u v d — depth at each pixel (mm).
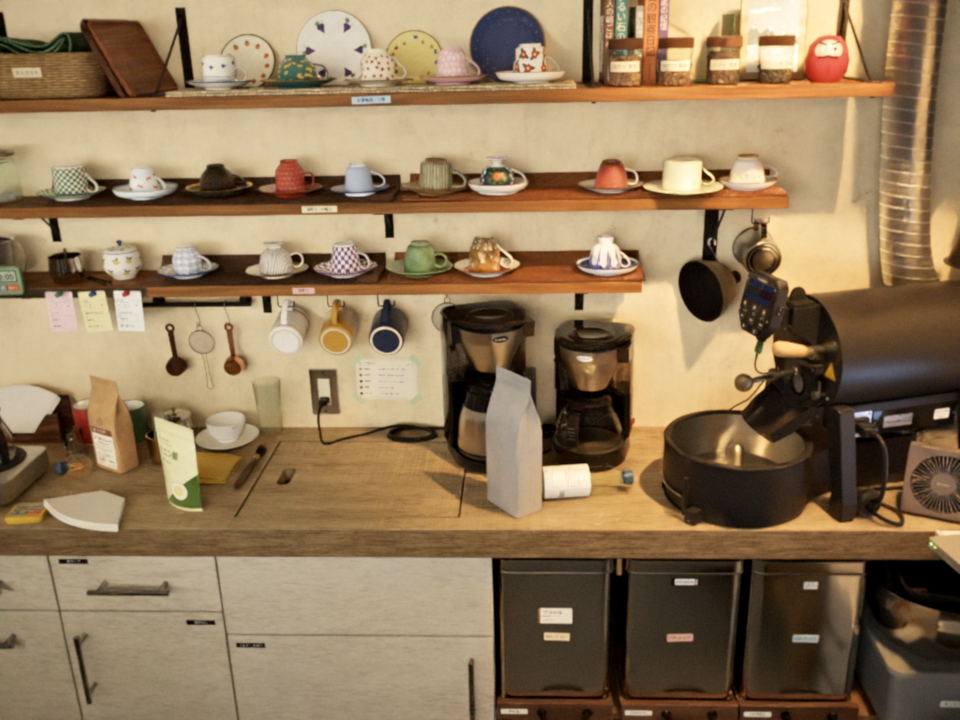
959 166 2009
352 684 1967
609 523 1812
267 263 2026
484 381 2031
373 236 2119
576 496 1903
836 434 1768
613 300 2147
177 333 2222
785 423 1864
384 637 1922
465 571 1859
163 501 1938
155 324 2216
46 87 1812
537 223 2092
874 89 1726
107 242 2151
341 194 1995
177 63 2005
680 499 1843
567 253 2103
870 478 1921
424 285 1993
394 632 1917
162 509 1906
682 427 1959
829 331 1755
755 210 2061
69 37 1794
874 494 1793
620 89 1746
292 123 2039
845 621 1862
